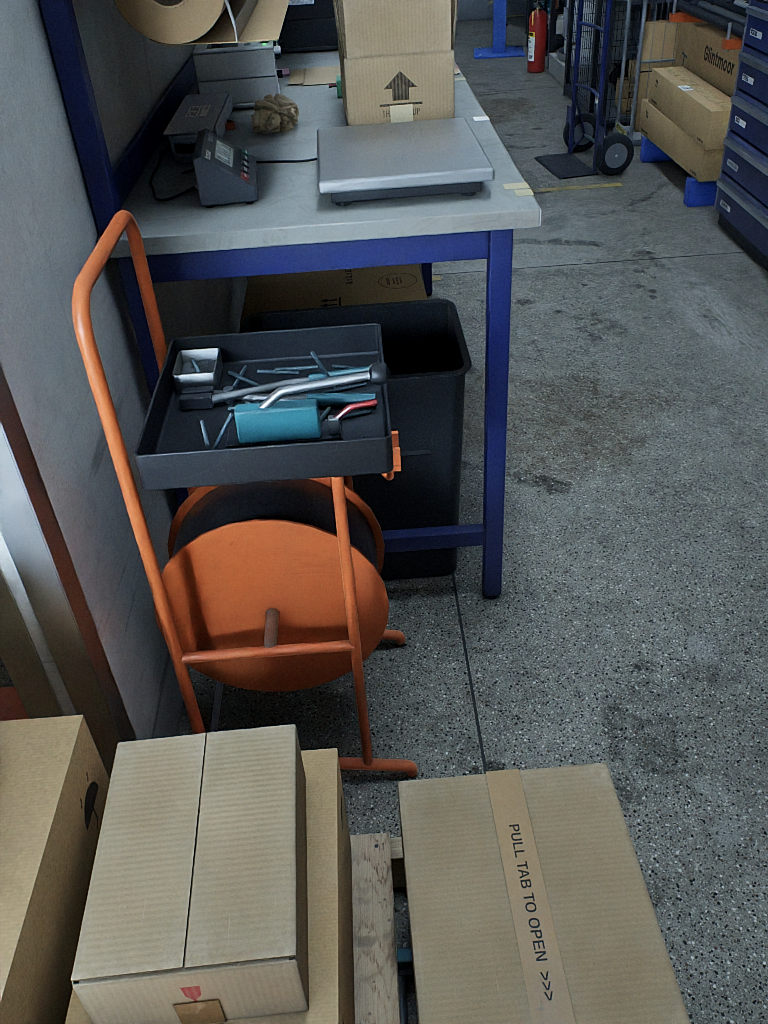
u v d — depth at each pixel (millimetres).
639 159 4629
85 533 1294
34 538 1130
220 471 1193
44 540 1133
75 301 1058
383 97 1837
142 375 1684
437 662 1865
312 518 1431
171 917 928
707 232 3746
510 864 1141
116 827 1019
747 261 3475
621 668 1823
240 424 1245
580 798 1216
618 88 5216
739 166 3486
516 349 2986
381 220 1447
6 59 1129
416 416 1787
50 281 1227
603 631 1910
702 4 4139
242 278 3175
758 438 2474
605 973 1026
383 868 1365
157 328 1426
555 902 1098
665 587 2010
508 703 1766
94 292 1424
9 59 1139
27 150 1178
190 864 976
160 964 889
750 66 3326
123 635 1441
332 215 1477
